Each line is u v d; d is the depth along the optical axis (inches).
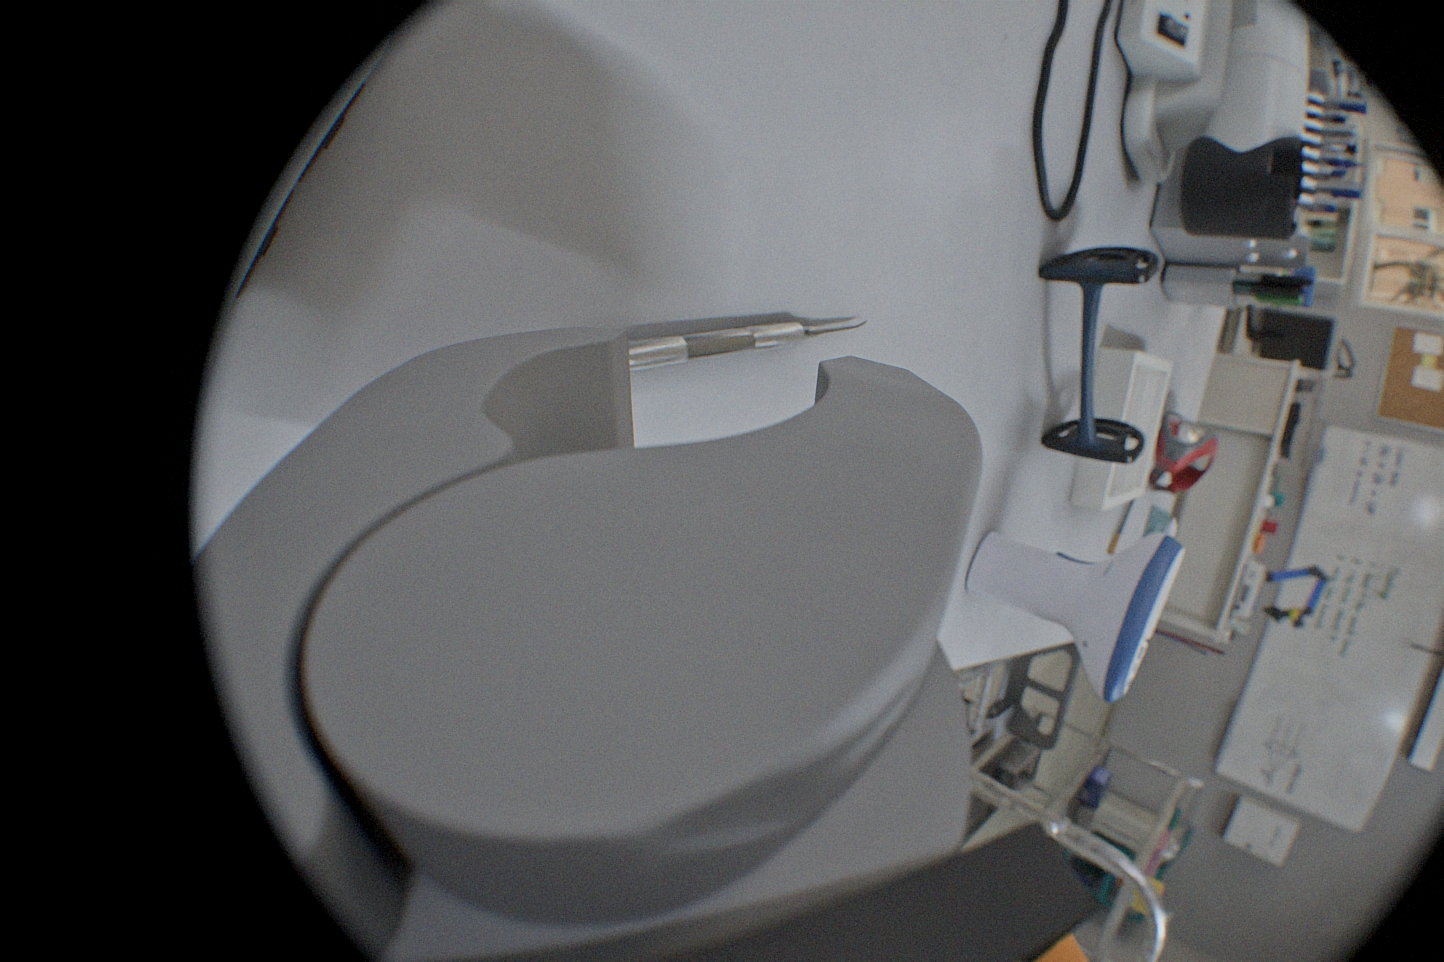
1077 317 18.56
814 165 9.21
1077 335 18.91
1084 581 15.36
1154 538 14.77
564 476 2.18
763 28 7.79
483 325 6.30
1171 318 27.19
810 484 2.40
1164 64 16.15
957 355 13.81
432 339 5.93
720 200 8.14
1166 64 16.12
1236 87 15.51
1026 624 22.24
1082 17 14.35
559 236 6.65
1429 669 143.53
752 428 9.70
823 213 9.63
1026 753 103.89
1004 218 13.84
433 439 2.26
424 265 5.67
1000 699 82.52
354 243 5.10
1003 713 79.72
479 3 5.12
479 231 5.98
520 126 5.95
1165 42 15.44
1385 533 154.84
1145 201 20.94
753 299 9.04
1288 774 163.02
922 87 10.56
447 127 5.40
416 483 1.99
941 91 10.98
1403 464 153.24
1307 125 18.93
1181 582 130.18
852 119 9.52
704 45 7.24
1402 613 149.73
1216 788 175.58
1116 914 72.75
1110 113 16.96
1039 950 1.98
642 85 6.82
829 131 9.24
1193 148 16.31
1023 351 16.30
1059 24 13.33
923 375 12.98
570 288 6.93
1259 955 158.31
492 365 3.00
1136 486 25.06
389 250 5.37
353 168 4.86
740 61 7.70
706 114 7.58
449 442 2.26
